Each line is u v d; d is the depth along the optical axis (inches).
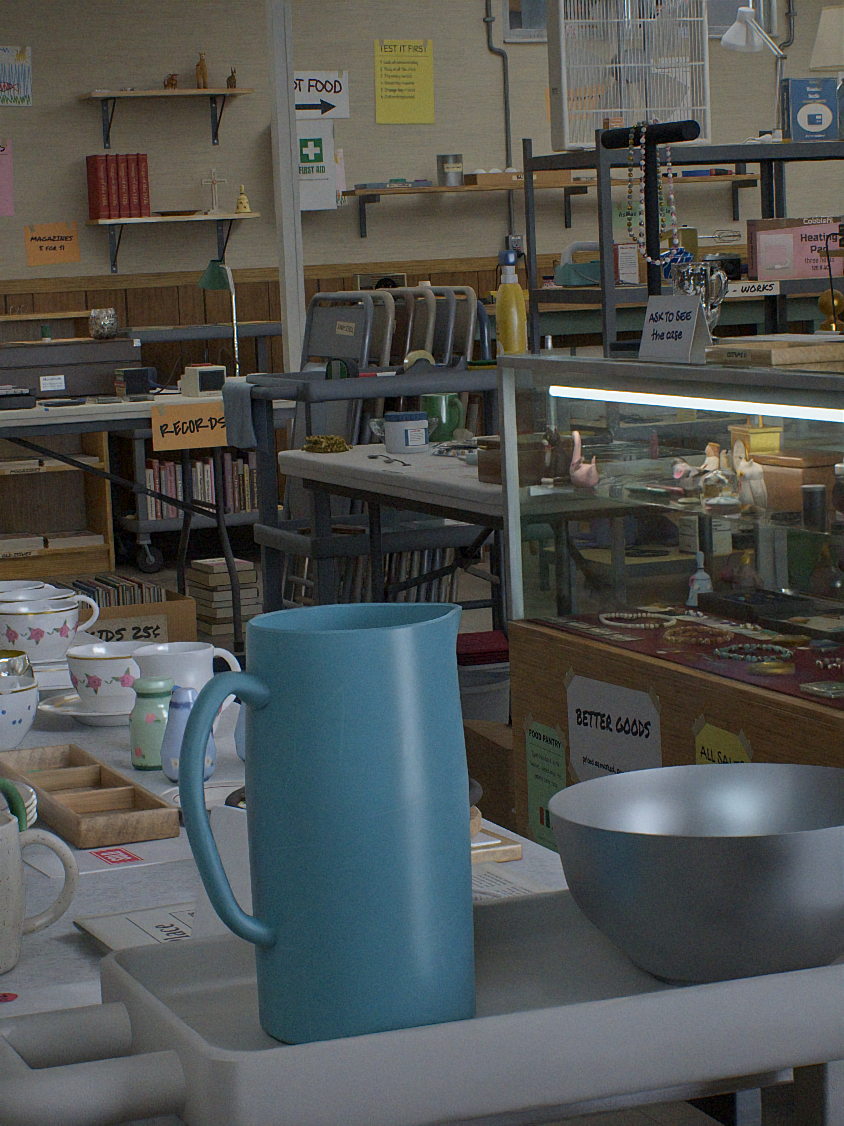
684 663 162.23
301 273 331.13
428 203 434.06
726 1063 49.92
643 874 51.52
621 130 178.63
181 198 420.27
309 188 422.03
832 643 162.91
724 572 186.54
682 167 448.59
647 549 356.46
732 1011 49.87
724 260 355.16
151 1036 50.26
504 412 182.18
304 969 50.05
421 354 238.40
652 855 51.28
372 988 49.81
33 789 84.35
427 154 433.29
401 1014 49.97
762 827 57.28
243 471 408.99
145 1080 48.12
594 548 359.51
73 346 324.74
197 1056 47.42
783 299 372.71
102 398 312.09
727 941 51.55
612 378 168.23
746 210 453.23
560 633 177.69
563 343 443.99
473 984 51.43
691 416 344.91
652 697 164.27
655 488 169.11
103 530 410.02
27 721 94.55
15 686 96.34
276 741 49.86
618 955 55.96
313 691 49.40
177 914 69.09
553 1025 48.66
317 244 428.37
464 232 436.57
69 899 66.84
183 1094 48.33
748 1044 50.04
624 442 221.22
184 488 336.30
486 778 211.38
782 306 371.50
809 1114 58.71
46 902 73.20
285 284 330.62
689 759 160.39
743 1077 60.27
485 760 211.21
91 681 99.45
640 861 51.47
